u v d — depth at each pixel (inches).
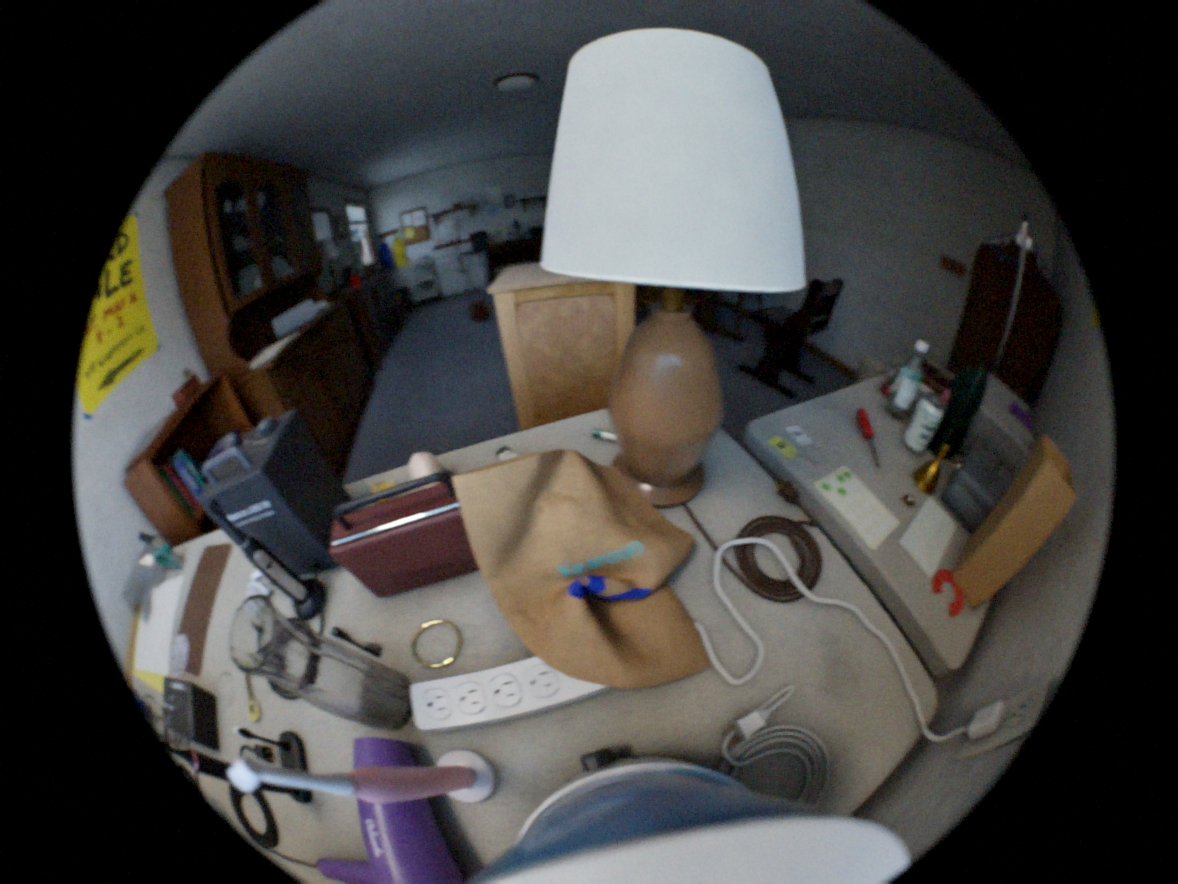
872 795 4.28
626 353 14.13
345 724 8.05
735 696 9.84
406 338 131.69
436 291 177.41
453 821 5.71
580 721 9.71
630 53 4.23
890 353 69.50
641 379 13.59
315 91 16.88
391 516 12.13
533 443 22.43
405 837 3.56
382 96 33.81
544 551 13.57
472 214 165.13
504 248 170.06
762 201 6.46
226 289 25.17
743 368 87.74
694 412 13.65
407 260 166.63
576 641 10.36
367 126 46.85
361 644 11.45
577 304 49.93
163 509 13.48
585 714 9.93
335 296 83.67
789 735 7.93
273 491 10.22
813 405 24.61
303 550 12.75
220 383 27.73
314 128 31.15
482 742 8.80
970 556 9.27
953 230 31.96
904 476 17.43
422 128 66.56
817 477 18.41
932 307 49.68
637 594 12.75
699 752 8.26
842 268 74.95
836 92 28.66
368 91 28.42
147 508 11.29
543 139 120.48
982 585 7.93
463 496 11.96
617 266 8.09
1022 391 17.65
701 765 7.80
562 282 46.37
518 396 59.57
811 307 60.34
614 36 3.92
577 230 8.27
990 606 8.18
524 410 61.71
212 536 14.80
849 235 66.40
